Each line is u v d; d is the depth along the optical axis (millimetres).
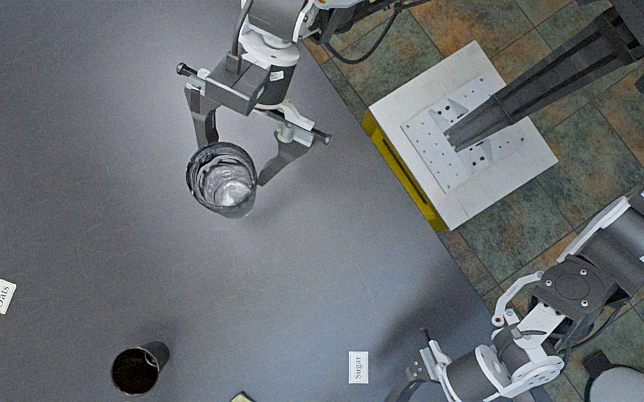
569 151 1549
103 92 742
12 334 717
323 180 731
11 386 712
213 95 372
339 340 715
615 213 541
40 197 731
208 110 475
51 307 720
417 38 1575
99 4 751
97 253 725
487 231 1532
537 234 1531
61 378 713
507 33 1575
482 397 503
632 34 453
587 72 550
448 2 1583
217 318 718
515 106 720
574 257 520
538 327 478
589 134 1552
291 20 380
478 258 1527
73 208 730
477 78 1074
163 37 747
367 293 720
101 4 751
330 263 723
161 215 728
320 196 730
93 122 738
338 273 722
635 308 1514
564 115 1556
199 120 486
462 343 714
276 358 714
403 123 1078
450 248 1529
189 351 715
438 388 710
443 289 720
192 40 747
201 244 725
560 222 1533
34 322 718
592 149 1549
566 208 1536
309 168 733
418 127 1067
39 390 711
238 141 736
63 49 746
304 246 725
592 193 1539
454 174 1060
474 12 1580
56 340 716
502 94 733
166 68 744
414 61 1570
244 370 713
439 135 1066
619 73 1565
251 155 734
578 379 1500
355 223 727
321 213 728
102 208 729
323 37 443
